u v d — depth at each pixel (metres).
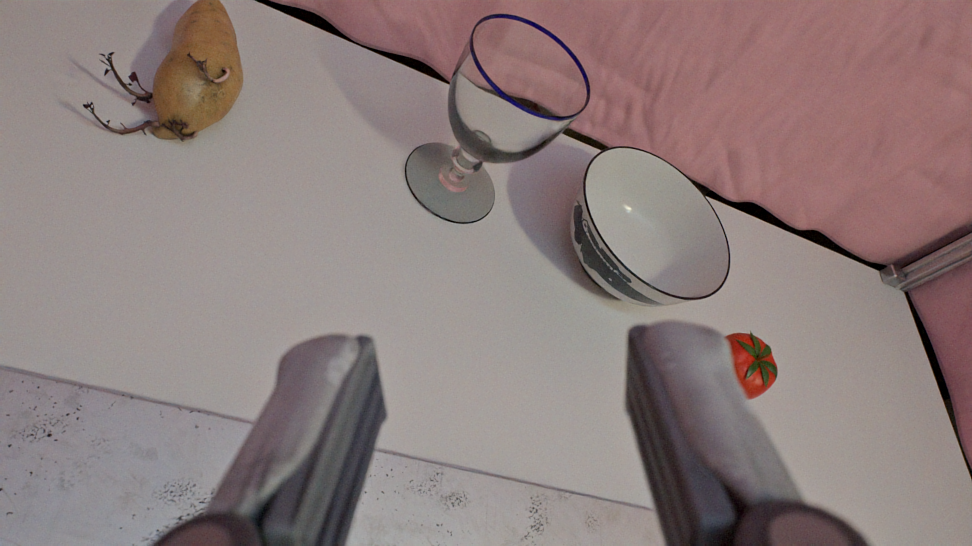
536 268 0.536
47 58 0.430
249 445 0.076
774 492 0.064
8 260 0.358
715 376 0.081
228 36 0.450
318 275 0.441
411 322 0.456
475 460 0.426
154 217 0.409
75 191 0.394
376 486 0.374
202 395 0.369
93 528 0.304
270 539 0.065
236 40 0.476
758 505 0.062
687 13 0.539
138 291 0.382
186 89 0.418
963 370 0.723
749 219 0.721
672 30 0.553
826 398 0.625
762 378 0.534
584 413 0.485
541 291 0.526
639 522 0.442
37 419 0.316
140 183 0.416
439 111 0.578
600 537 0.423
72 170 0.400
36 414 0.316
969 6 0.515
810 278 0.717
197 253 0.410
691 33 0.554
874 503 0.581
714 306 0.617
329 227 0.464
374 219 0.486
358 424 0.087
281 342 0.406
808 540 0.057
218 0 0.473
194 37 0.432
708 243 0.566
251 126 0.477
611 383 0.511
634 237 0.590
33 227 0.373
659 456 0.075
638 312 0.565
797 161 0.675
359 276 0.455
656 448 0.076
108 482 0.316
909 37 0.544
